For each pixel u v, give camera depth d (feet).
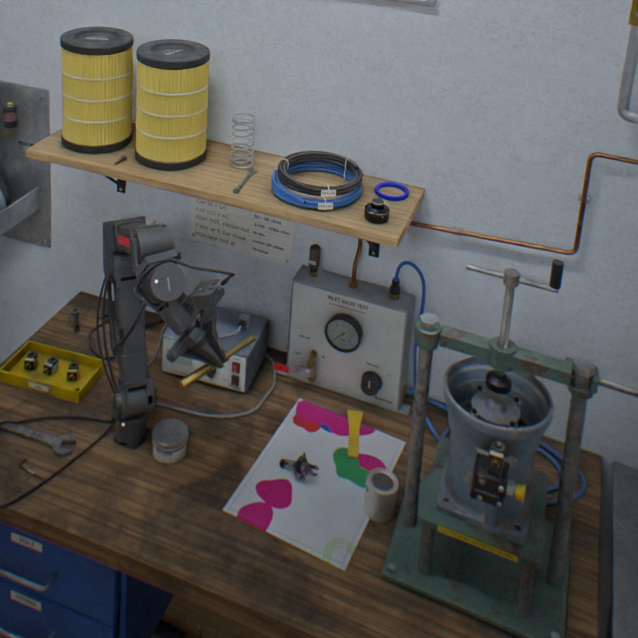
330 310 6.414
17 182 7.543
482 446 4.870
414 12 5.905
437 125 6.047
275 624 4.917
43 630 5.832
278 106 6.465
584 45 5.559
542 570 5.269
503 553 4.905
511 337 6.242
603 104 5.609
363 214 5.761
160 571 5.142
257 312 6.991
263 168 6.322
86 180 7.295
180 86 6.038
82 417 6.172
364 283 6.473
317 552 5.291
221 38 6.498
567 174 5.804
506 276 4.820
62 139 6.491
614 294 5.895
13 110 7.169
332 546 5.335
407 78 6.041
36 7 7.041
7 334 8.045
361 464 5.934
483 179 6.023
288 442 6.071
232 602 4.995
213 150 6.565
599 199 5.770
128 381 5.814
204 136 6.340
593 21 5.504
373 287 6.432
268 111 6.506
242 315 6.680
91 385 6.465
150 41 6.350
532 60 5.699
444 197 6.161
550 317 6.098
